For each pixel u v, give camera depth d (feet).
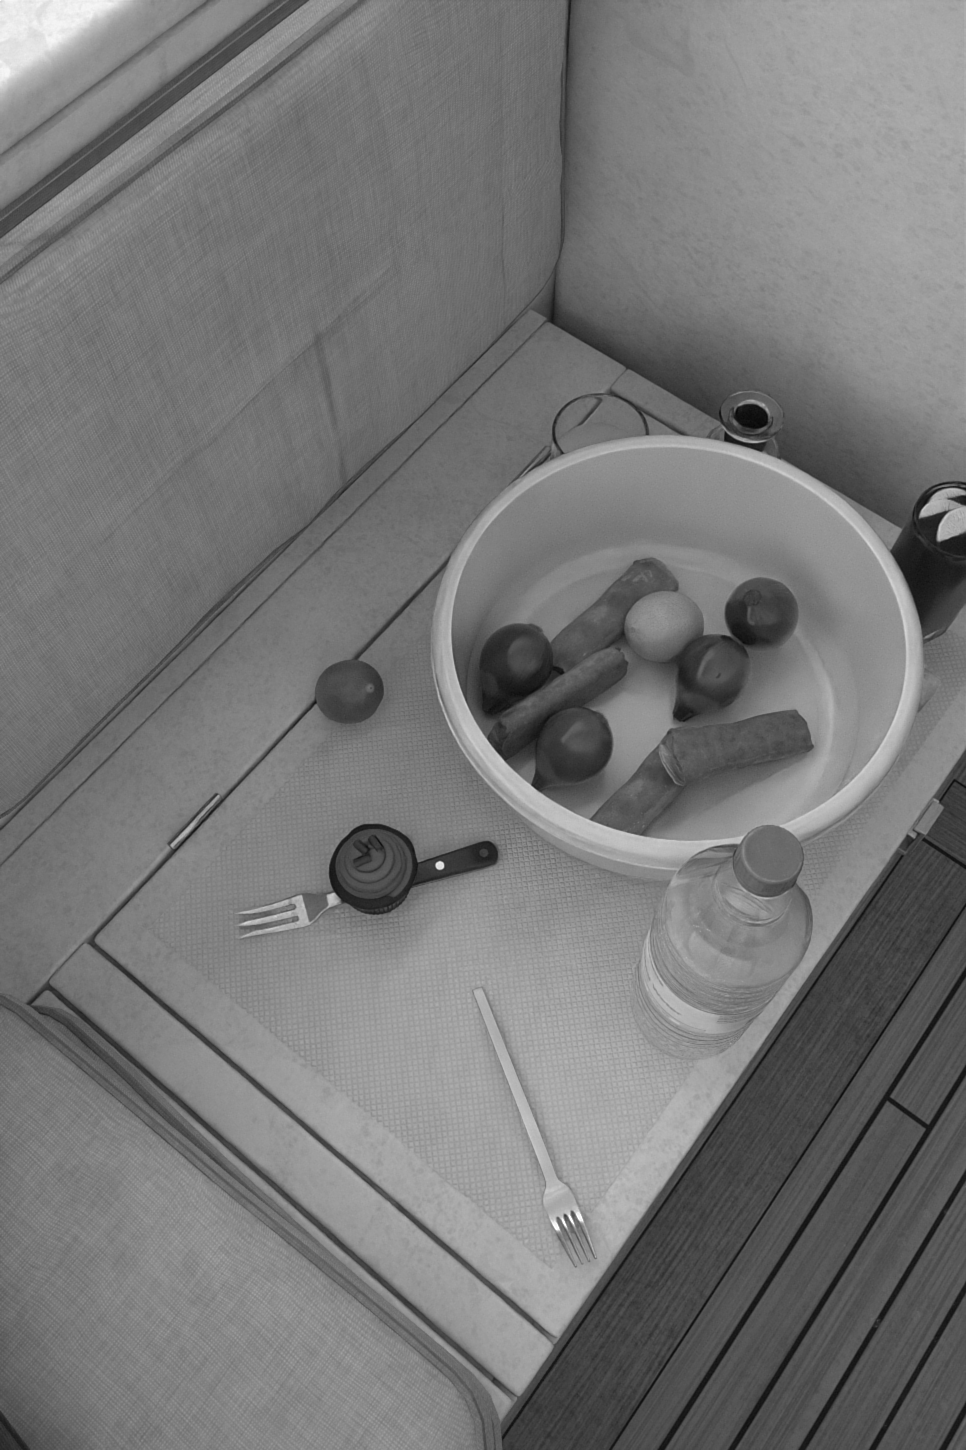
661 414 3.821
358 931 3.135
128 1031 3.033
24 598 2.471
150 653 2.943
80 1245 2.466
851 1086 4.246
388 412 3.168
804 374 3.584
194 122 2.237
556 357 3.918
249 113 2.294
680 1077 2.977
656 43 3.081
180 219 2.277
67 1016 2.931
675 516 3.496
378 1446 2.313
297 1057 3.007
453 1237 2.833
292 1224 2.733
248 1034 3.031
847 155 2.968
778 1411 3.834
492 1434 2.406
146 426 2.489
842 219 3.111
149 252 2.260
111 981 3.086
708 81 3.066
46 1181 2.510
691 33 2.997
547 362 3.910
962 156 2.783
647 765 3.226
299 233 2.544
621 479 3.359
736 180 3.232
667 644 3.293
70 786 3.309
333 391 2.934
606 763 3.189
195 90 2.265
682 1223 4.065
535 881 3.187
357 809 3.275
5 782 2.779
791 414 3.740
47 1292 2.424
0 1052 2.639
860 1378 3.871
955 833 4.631
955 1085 4.244
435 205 2.857
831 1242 4.037
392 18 2.439
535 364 3.907
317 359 2.829
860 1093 4.236
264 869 3.207
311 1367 2.363
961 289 3.038
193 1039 3.025
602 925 3.137
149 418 2.482
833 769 3.283
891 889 4.541
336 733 3.369
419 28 2.508
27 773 2.822
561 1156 2.903
